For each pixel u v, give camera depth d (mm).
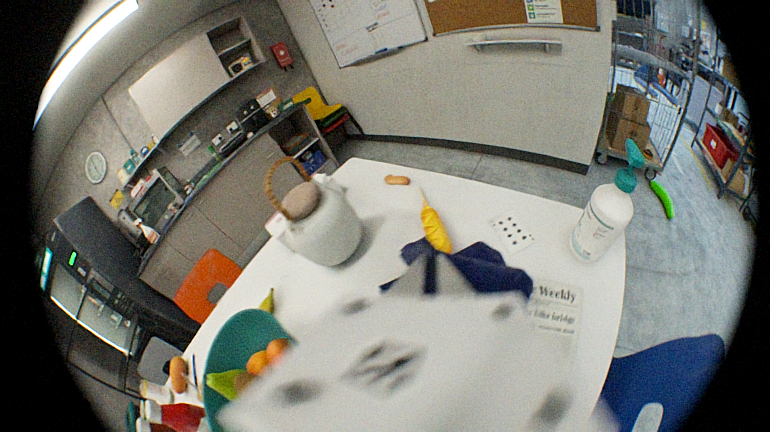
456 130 1646
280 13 1538
